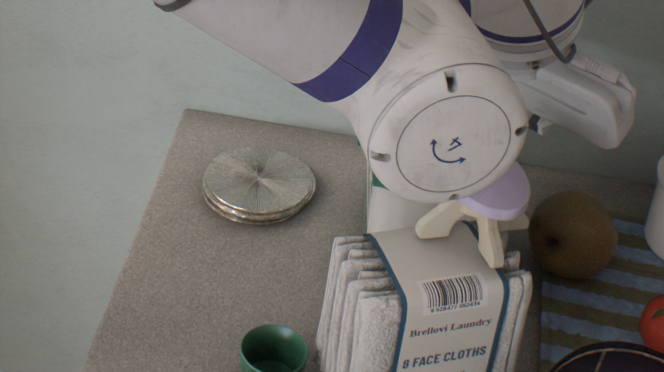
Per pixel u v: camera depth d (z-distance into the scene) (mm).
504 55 875
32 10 1195
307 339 941
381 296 793
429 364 829
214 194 1068
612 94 897
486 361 847
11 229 1345
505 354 851
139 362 903
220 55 1186
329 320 864
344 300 829
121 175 1281
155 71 1208
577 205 1002
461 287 809
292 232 1058
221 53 1184
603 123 912
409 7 674
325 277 1008
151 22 1180
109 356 905
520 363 938
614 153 1168
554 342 957
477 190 685
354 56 649
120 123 1247
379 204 954
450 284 809
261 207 1056
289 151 1170
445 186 677
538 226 1007
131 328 934
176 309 958
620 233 1094
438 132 656
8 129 1275
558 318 982
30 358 1443
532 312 993
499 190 811
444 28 682
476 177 679
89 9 1184
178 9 626
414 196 678
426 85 641
